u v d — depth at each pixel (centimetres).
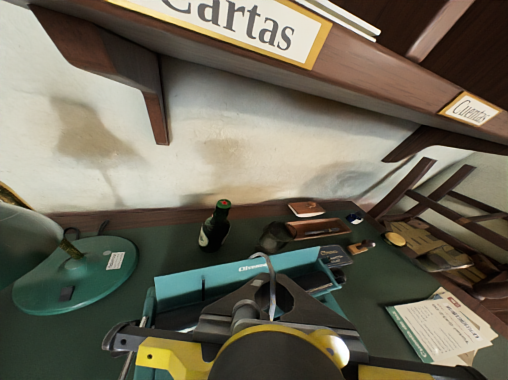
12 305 24.7
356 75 6.4
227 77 26.1
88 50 6.7
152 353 7.8
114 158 32.4
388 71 6.6
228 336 8.4
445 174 81.1
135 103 25.8
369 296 38.3
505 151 35.7
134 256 33.0
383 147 52.4
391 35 6.8
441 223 82.8
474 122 10.7
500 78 12.8
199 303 21.0
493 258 69.0
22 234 11.4
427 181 87.2
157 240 38.7
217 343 8.3
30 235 11.7
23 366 20.5
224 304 10.8
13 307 24.6
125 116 26.9
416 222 81.5
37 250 11.6
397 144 53.0
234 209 53.7
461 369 7.4
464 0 5.4
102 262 30.1
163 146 32.9
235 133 34.7
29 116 23.8
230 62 7.9
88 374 21.0
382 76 6.7
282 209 59.3
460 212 77.0
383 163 60.6
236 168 43.3
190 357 7.4
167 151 34.1
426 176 81.8
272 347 6.0
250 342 6.4
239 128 34.0
